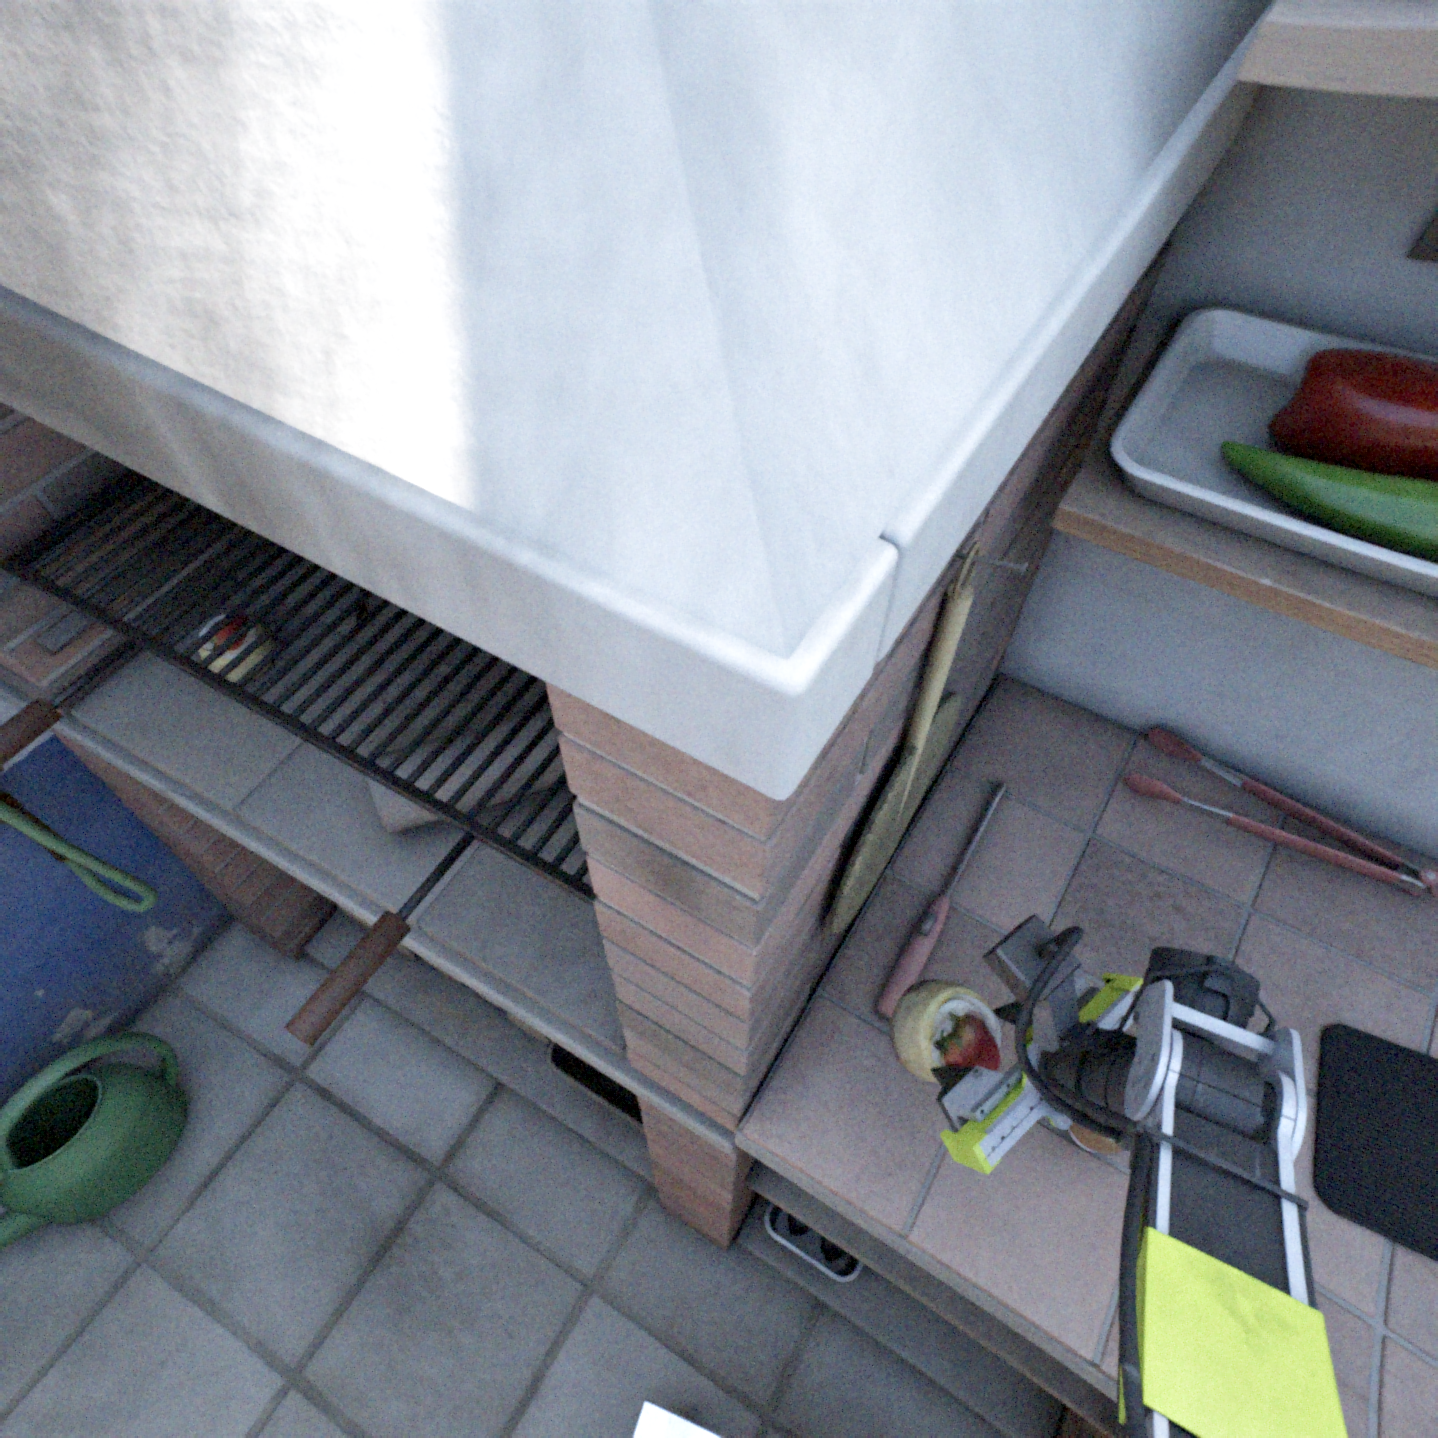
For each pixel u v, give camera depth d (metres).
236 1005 1.813
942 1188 0.847
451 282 0.351
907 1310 1.520
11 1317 1.578
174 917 1.769
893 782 0.676
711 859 0.508
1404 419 0.623
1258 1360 0.458
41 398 0.497
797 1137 0.869
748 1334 1.538
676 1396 1.499
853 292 0.358
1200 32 0.529
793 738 0.364
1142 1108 0.561
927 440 0.393
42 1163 1.491
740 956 0.589
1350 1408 0.781
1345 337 0.704
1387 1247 0.834
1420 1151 0.866
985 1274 0.814
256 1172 1.665
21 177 0.424
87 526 1.069
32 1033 1.622
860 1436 1.475
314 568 1.037
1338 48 0.444
